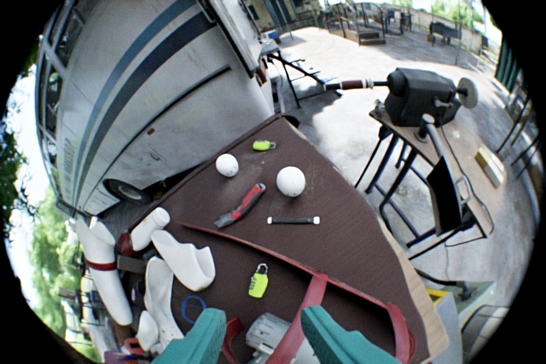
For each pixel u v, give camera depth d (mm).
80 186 1521
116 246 471
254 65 633
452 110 270
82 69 330
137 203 2248
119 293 240
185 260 283
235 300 266
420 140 341
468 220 189
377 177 855
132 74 567
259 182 405
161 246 306
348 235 260
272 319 187
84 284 2528
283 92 2250
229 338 166
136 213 2297
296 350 97
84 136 781
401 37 2323
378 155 1167
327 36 3548
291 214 328
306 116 1753
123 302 235
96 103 601
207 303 278
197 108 889
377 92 1537
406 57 1732
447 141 280
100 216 3387
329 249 261
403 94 329
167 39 477
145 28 373
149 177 1483
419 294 138
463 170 229
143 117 851
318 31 4328
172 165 1347
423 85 257
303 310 62
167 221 451
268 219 338
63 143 699
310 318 52
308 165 374
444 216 201
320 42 3295
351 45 2614
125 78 567
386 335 123
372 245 231
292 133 451
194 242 385
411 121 367
